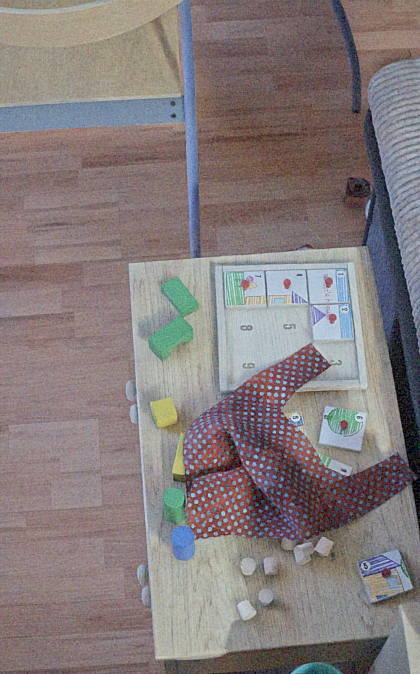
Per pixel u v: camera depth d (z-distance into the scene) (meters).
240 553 1.672
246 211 2.578
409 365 1.782
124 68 2.198
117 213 2.577
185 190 2.607
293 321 1.856
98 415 2.333
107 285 2.484
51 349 2.408
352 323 1.842
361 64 2.797
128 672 2.074
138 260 2.515
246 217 2.570
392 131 1.879
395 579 1.637
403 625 1.337
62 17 1.856
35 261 2.516
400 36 2.846
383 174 1.925
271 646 1.603
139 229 2.556
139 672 2.074
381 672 1.570
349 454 1.748
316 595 1.639
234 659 1.664
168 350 1.814
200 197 2.598
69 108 2.173
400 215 1.813
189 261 1.920
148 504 1.710
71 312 2.452
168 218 2.570
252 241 2.538
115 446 2.299
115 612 2.131
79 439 2.307
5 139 2.686
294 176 2.626
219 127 2.698
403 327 1.811
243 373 1.811
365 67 2.792
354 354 1.826
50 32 1.898
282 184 2.615
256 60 2.803
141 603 2.140
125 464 2.280
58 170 2.639
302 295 1.866
